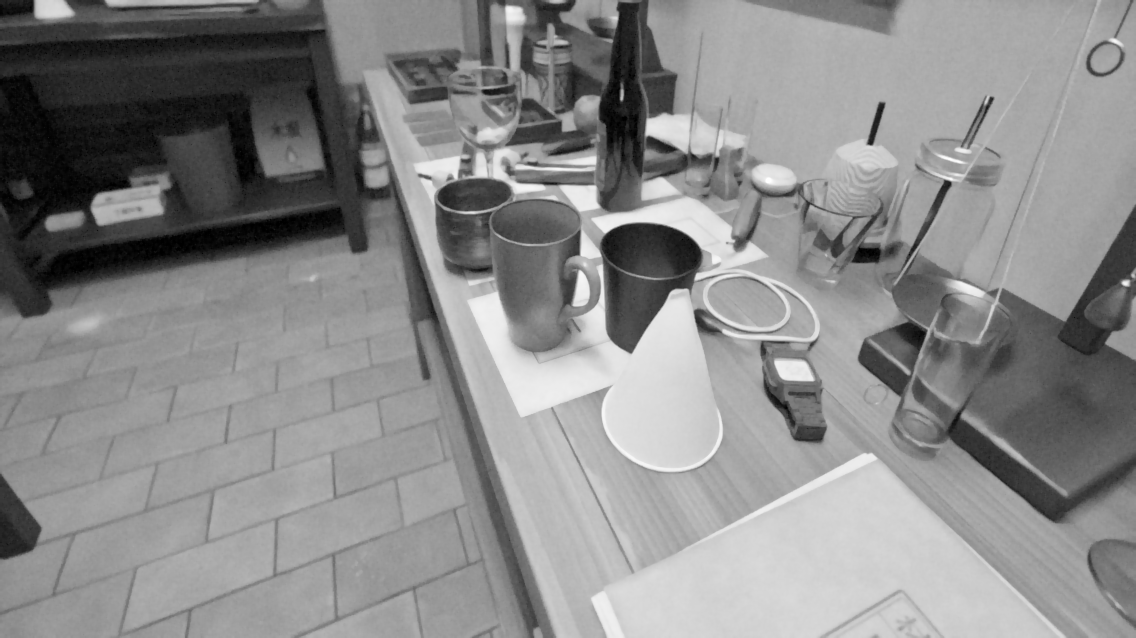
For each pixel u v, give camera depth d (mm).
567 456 393
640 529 348
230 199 2121
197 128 2127
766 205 739
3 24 1521
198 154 1971
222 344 1802
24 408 1556
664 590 306
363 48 2525
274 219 2525
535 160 762
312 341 1826
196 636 1085
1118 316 355
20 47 1581
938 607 302
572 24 1466
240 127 2463
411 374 1710
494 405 431
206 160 1996
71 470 1392
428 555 1235
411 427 1543
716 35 928
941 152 498
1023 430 388
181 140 1925
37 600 1136
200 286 2069
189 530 1267
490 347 487
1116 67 339
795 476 383
